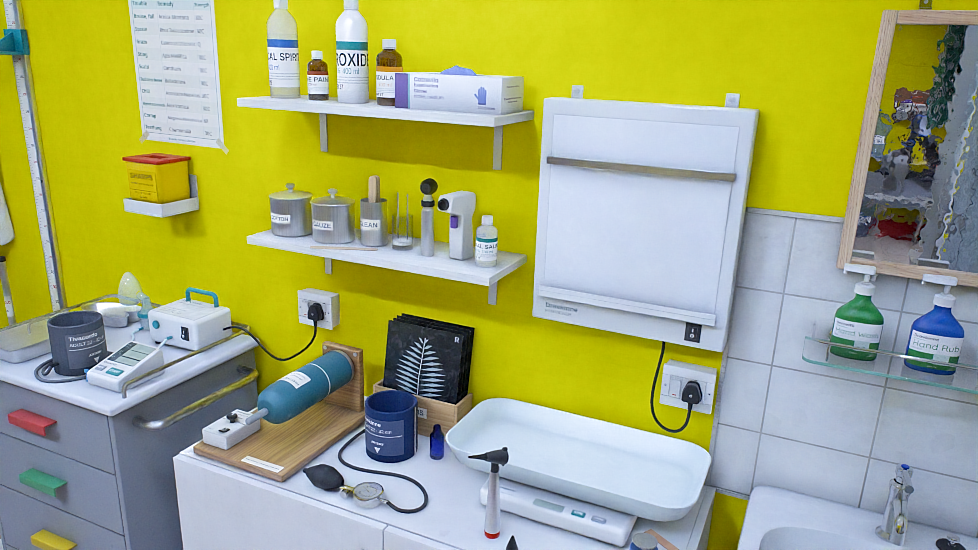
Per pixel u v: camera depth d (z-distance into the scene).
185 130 1.952
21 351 1.774
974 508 1.359
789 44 1.288
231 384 1.853
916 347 1.241
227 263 2.017
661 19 1.368
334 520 1.450
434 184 1.532
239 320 2.055
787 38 1.287
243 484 1.539
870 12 1.224
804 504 1.451
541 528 1.416
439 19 1.558
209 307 1.930
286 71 1.602
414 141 1.663
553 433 1.646
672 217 1.395
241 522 1.576
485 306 1.698
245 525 1.572
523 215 1.595
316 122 1.764
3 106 2.249
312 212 1.648
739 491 1.550
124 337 1.956
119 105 2.034
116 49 1.983
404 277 1.774
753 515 1.410
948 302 1.208
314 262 1.883
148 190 1.905
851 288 1.350
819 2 1.252
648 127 1.370
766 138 1.344
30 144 2.219
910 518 1.413
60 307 2.371
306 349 1.975
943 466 1.363
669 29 1.366
